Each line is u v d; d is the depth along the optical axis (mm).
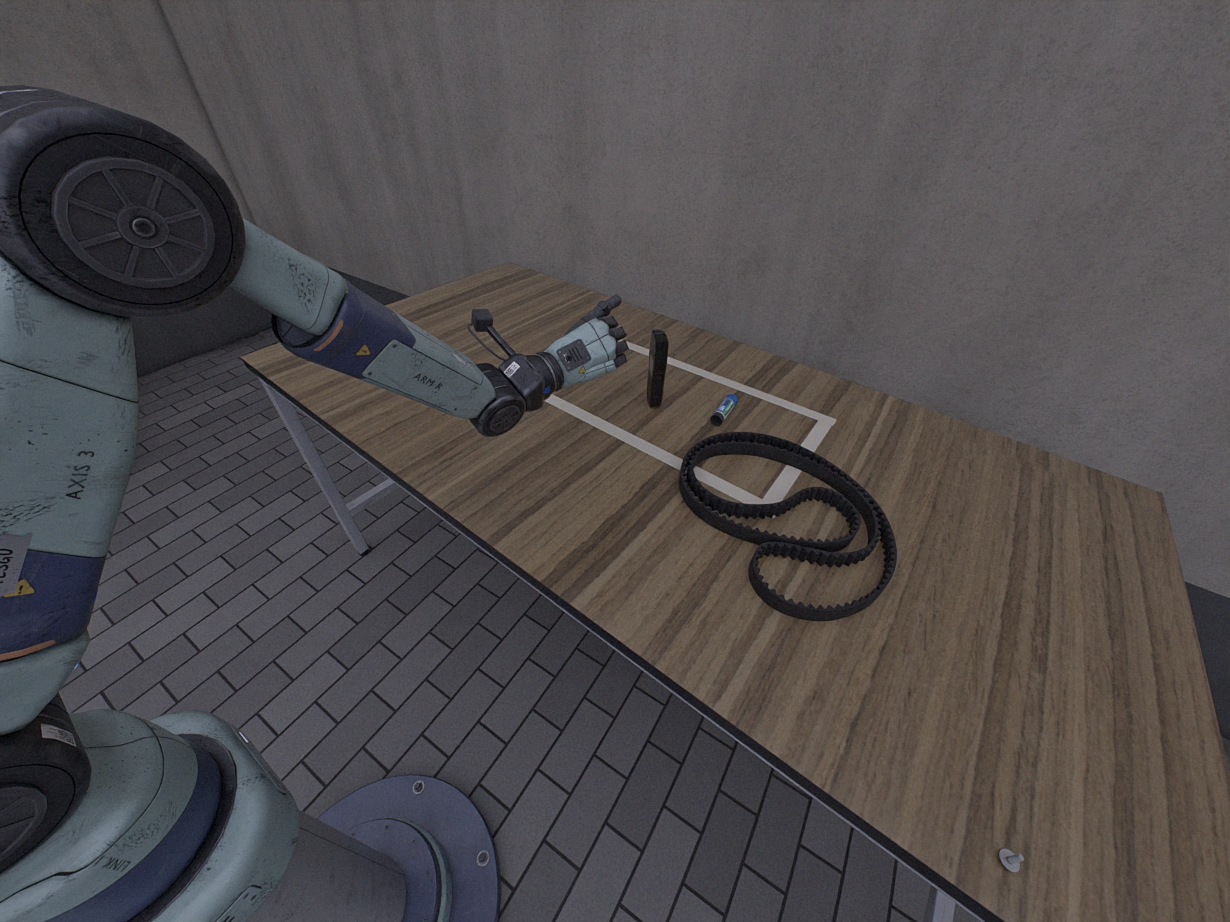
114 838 329
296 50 1633
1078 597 669
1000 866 436
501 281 1461
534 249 1567
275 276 305
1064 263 892
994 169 872
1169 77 705
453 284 1428
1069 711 547
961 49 808
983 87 820
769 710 536
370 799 1026
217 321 2497
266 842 424
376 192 1825
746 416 972
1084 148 795
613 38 1089
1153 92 721
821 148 997
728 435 873
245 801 431
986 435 958
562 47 1160
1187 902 418
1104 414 989
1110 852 446
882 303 1102
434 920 829
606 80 1150
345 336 362
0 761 263
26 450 235
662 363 894
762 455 871
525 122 1327
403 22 1352
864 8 843
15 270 208
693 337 1229
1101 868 436
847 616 630
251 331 2656
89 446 256
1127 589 682
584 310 1326
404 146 1617
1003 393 1070
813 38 904
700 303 1354
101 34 1793
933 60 834
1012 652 601
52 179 200
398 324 415
